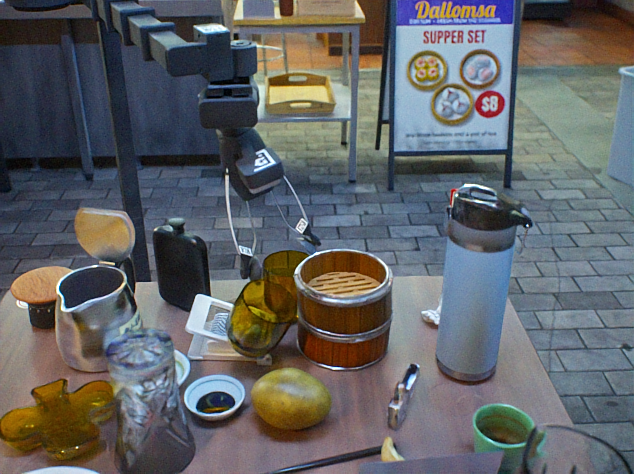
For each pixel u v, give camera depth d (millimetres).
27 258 2724
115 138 1550
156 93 3227
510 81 3113
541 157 3561
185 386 926
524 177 3352
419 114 3139
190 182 3333
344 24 2968
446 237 2834
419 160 3544
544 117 4088
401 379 934
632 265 2628
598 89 4562
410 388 866
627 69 3163
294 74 3562
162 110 3266
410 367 895
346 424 862
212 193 3221
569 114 4130
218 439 842
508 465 768
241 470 799
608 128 3917
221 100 859
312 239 1048
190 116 3283
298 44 5706
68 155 3358
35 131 3297
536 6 6296
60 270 1060
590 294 2461
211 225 2946
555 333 2265
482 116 3148
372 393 910
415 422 863
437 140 3170
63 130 3299
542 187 3247
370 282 990
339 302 891
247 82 880
